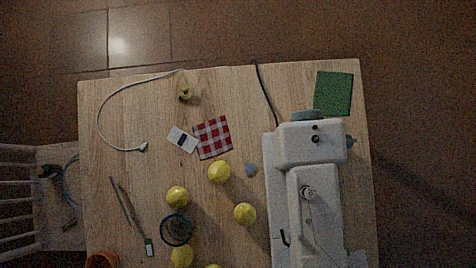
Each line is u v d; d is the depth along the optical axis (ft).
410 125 6.045
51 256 5.779
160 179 3.473
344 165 3.511
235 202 3.468
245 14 6.142
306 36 6.130
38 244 4.274
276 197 3.201
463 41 6.183
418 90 6.094
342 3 6.188
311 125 2.577
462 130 6.055
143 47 6.072
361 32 6.154
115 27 6.092
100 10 6.114
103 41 6.070
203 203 3.463
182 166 3.486
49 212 4.377
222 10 6.141
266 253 3.437
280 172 3.218
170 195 3.251
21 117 5.948
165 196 3.462
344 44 6.131
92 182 3.459
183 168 3.485
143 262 3.410
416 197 5.954
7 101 5.966
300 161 2.556
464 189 5.977
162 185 3.469
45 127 5.942
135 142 3.496
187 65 6.059
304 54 6.106
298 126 2.575
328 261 2.498
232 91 3.547
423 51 6.150
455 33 6.191
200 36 6.100
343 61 3.589
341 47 6.126
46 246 4.343
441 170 5.995
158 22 6.109
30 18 6.087
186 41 6.090
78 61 6.037
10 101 5.966
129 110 3.518
